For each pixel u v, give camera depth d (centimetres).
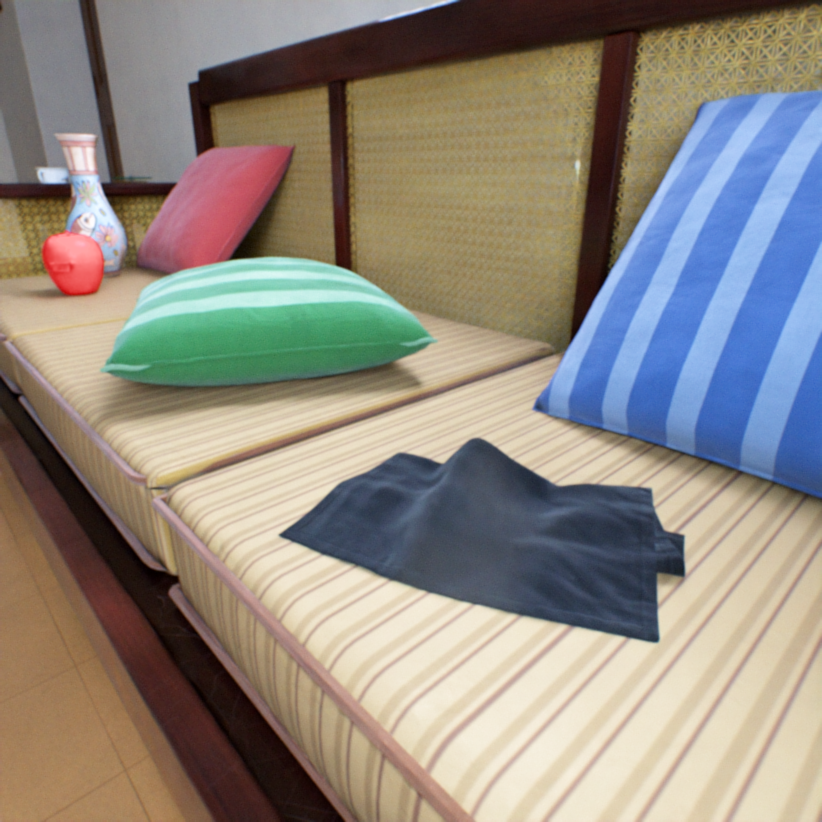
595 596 32.3
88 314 96.1
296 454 48.8
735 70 67.7
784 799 21.9
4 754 65.9
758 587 33.5
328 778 31.0
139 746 67.2
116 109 212.6
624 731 24.7
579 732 24.6
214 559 36.7
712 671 27.7
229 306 59.1
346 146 112.6
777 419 42.1
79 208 122.9
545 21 74.7
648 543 35.4
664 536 37.6
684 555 36.3
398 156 103.5
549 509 40.5
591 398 52.9
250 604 33.0
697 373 46.2
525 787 22.4
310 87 115.3
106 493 56.2
